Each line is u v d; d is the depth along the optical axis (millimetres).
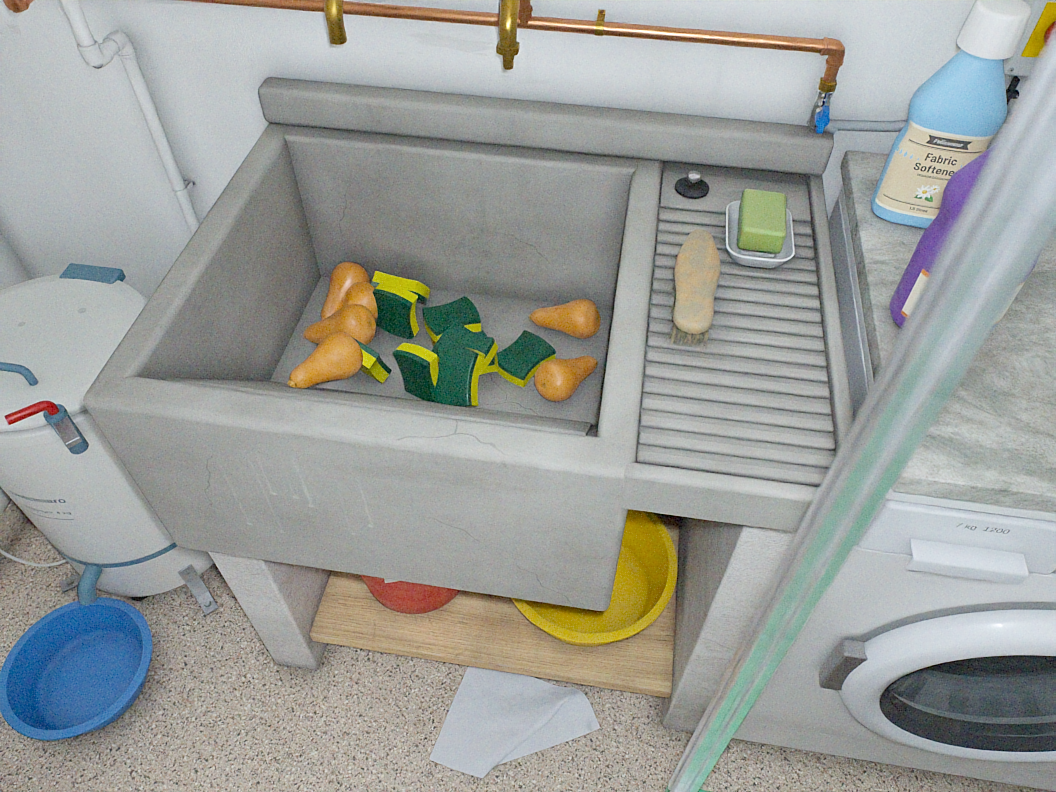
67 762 1455
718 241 1095
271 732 1492
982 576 878
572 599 1067
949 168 962
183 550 1549
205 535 1097
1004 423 827
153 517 1441
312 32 1177
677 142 1162
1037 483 779
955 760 1382
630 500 867
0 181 1502
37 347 1267
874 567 954
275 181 1218
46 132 1396
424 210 1299
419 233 1338
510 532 959
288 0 1119
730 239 1081
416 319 1381
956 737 1224
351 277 1360
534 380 1251
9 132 1409
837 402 898
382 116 1208
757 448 869
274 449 903
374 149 1226
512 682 1554
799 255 1080
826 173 1217
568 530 934
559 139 1190
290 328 1344
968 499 796
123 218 1524
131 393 898
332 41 1011
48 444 1219
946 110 915
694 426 888
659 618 1504
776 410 911
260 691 1540
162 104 1314
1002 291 254
